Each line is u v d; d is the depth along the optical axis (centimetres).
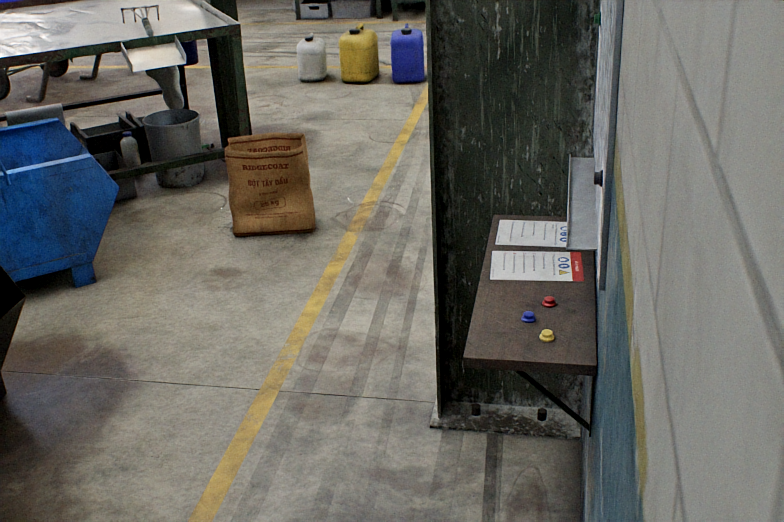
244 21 879.5
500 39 243.1
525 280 205.4
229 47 505.8
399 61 642.1
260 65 720.6
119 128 557.8
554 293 199.3
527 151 255.6
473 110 253.3
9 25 470.4
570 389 288.1
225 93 514.5
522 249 219.7
